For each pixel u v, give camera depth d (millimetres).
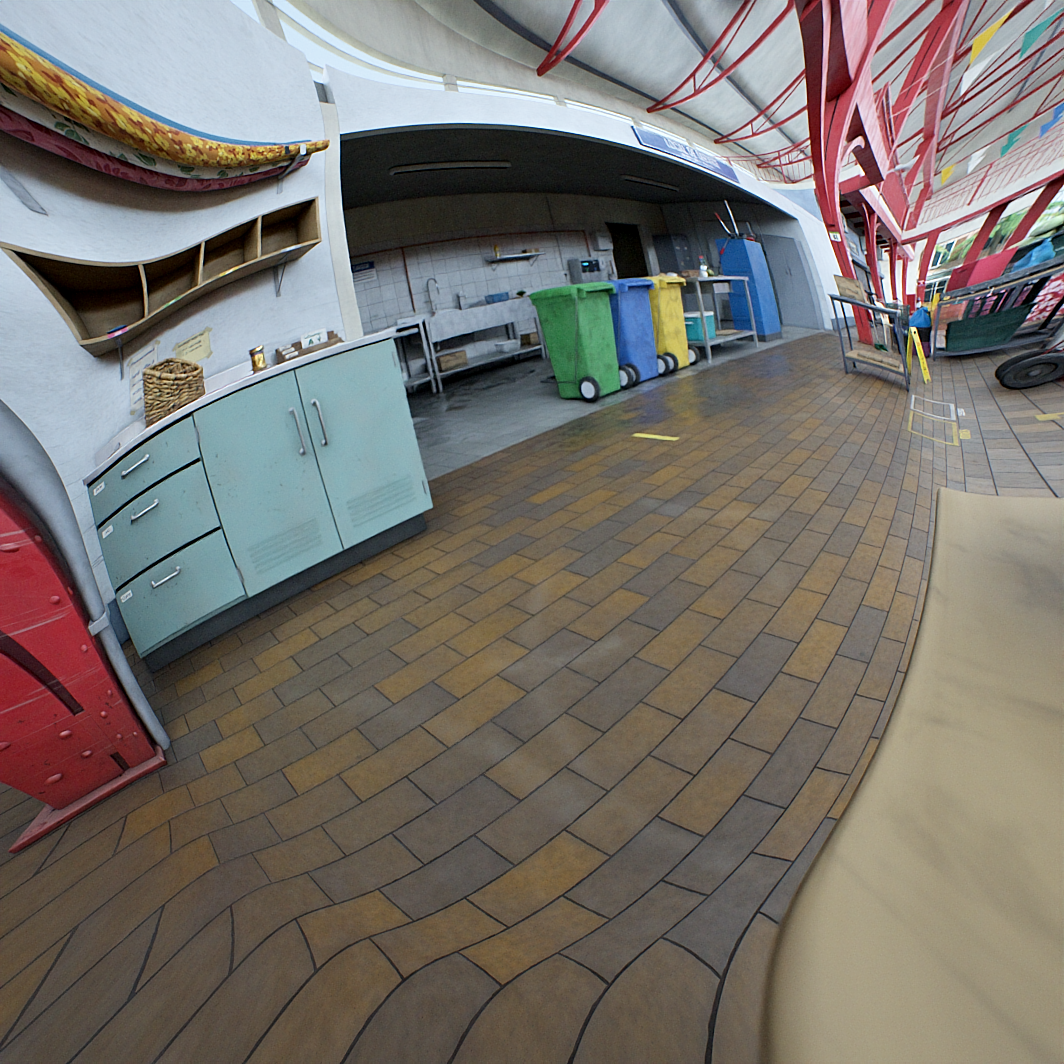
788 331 7217
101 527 1359
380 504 2206
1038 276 4390
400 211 5906
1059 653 73
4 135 1393
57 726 924
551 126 3026
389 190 5122
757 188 5454
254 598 1973
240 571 1850
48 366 1462
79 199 1460
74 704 946
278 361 2264
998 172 20988
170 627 1661
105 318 1542
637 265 10859
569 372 4259
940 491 147
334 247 2380
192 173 1501
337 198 2280
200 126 1626
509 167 5205
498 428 3943
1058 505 119
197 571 1729
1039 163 20509
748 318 6167
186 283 1826
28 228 1410
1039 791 55
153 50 1552
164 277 1692
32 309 1424
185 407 1576
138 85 1529
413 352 6533
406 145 3372
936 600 96
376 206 5664
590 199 7918
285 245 2180
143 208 1554
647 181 6369
